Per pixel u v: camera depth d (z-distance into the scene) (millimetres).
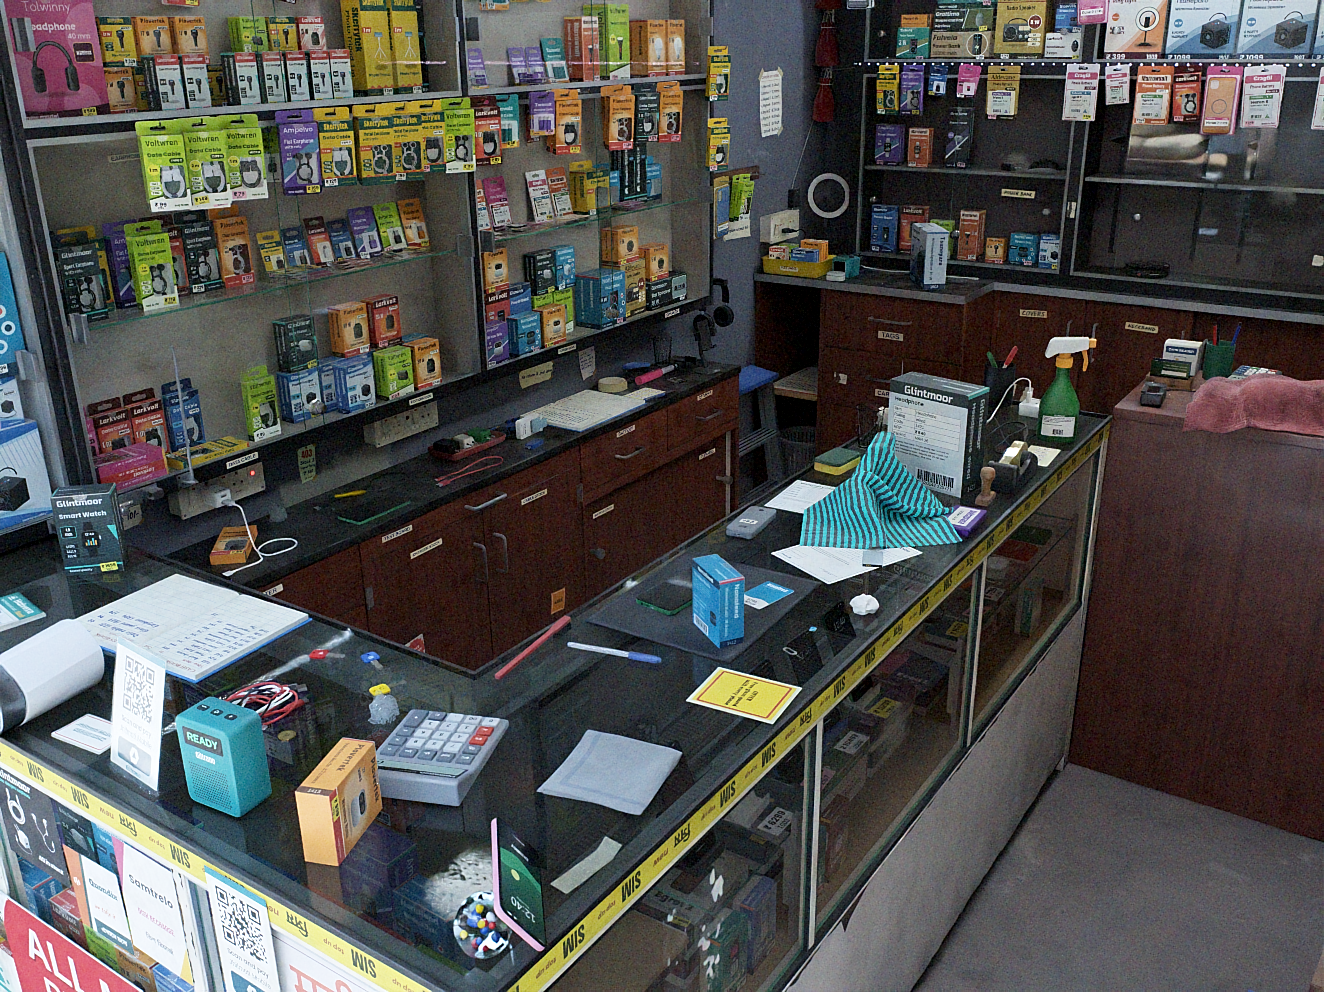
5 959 1814
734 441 3856
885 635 1786
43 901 1785
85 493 1943
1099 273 3938
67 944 1611
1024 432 2603
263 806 1380
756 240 4212
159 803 1388
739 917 1565
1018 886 2610
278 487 2673
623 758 1452
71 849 1543
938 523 2092
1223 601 2695
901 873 2073
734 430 3842
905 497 2166
